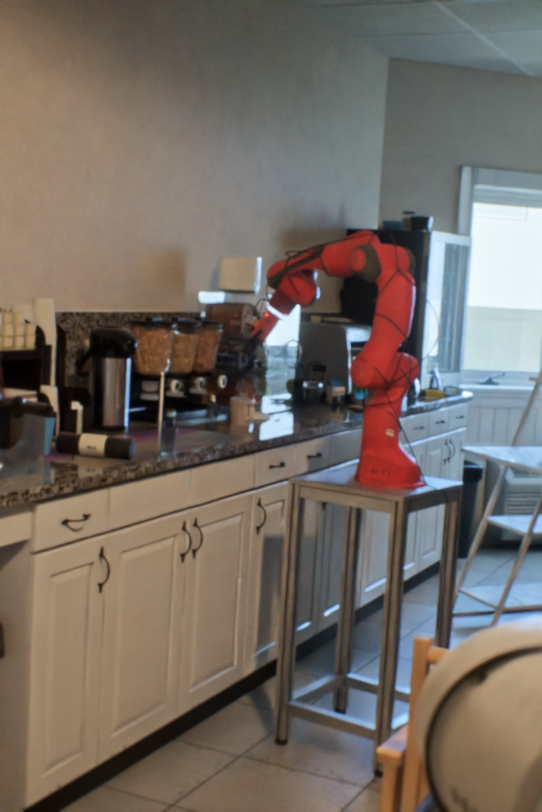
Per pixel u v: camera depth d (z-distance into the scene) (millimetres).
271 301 3997
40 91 3659
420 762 1794
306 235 5530
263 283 5176
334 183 5763
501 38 5624
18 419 2989
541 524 5156
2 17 3466
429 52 6062
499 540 6791
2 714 2880
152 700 3373
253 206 5019
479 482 6710
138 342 4050
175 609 3441
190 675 3576
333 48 5597
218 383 4361
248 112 4895
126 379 3790
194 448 3508
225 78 4694
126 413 3811
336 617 4603
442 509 5729
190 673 3575
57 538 2877
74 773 3046
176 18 4323
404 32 5621
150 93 4217
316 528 4349
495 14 5145
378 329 3555
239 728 3794
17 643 2846
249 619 3897
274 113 5110
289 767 3514
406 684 4311
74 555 2949
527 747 540
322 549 4407
